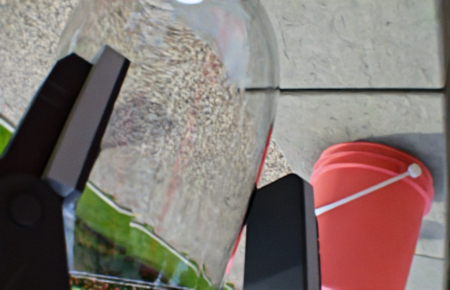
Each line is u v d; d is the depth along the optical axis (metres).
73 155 0.063
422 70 0.359
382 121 0.449
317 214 0.468
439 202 0.549
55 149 0.063
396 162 0.473
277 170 1.728
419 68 0.359
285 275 0.097
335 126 0.496
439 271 0.788
